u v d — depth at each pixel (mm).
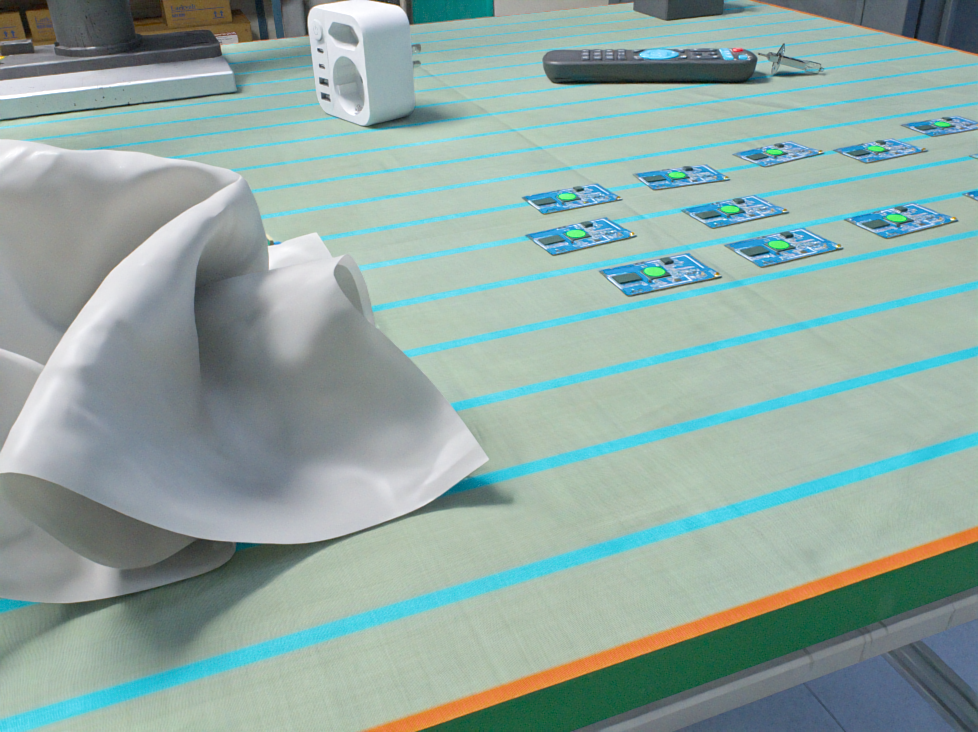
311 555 262
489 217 481
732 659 243
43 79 711
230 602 247
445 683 222
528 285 410
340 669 226
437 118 646
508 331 373
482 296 402
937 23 1515
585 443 305
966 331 362
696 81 707
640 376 340
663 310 385
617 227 462
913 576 255
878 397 323
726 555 257
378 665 227
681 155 559
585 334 369
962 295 388
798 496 278
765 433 307
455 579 252
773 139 581
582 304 392
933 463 290
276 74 777
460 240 456
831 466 290
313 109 677
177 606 246
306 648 232
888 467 289
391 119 641
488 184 525
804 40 827
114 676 227
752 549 259
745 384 333
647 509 275
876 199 486
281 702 218
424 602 245
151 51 742
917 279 403
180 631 239
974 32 1552
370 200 509
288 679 224
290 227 478
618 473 290
